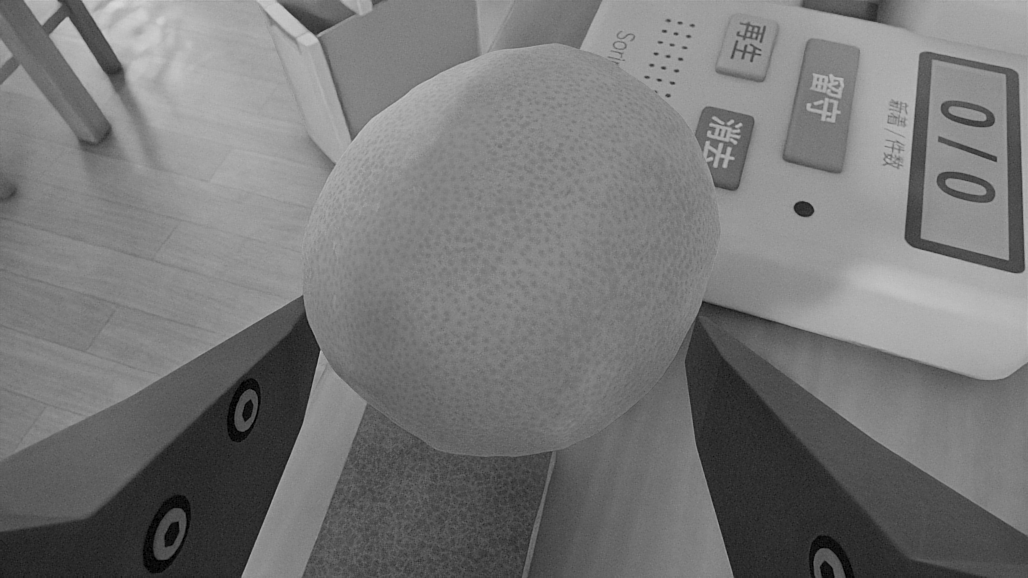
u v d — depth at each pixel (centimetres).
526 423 8.9
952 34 25.4
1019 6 24.0
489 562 18.2
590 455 22.1
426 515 18.8
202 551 8.3
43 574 5.7
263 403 9.4
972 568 6.1
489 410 8.7
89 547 6.3
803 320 23.0
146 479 7.0
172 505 7.5
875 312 21.4
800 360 23.8
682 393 23.2
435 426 9.0
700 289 9.9
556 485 21.6
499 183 8.3
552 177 8.4
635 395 9.8
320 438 22.5
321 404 23.1
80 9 153.0
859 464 7.9
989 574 5.8
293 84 140.0
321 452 22.2
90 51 161.6
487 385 8.4
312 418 22.8
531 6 34.1
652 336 9.1
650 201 8.9
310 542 20.8
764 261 21.3
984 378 22.3
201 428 7.9
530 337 8.3
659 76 24.8
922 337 21.6
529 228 8.2
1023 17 24.1
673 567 20.3
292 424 10.5
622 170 8.7
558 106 8.9
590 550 20.5
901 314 21.1
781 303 22.6
